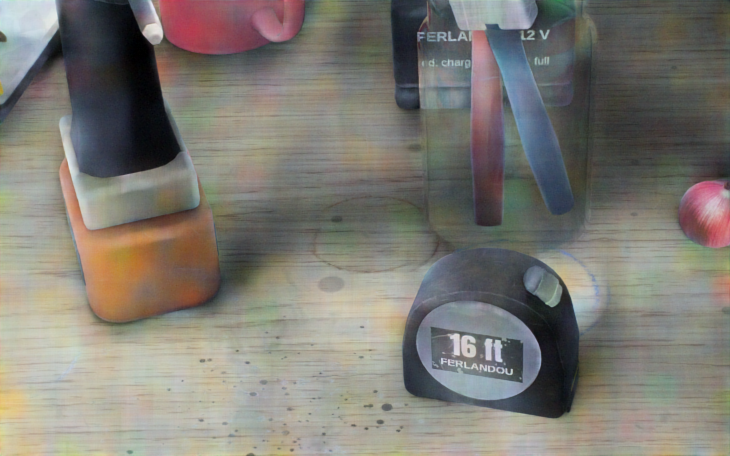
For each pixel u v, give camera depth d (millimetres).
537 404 640
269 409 658
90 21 640
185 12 898
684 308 699
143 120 678
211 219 699
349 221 767
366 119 844
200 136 839
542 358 623
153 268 694
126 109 672
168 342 698
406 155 813
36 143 841
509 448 632
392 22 816
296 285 727
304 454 635
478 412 650
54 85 892
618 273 722
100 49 650
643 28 912
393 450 634
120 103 669
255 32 907
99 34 645
